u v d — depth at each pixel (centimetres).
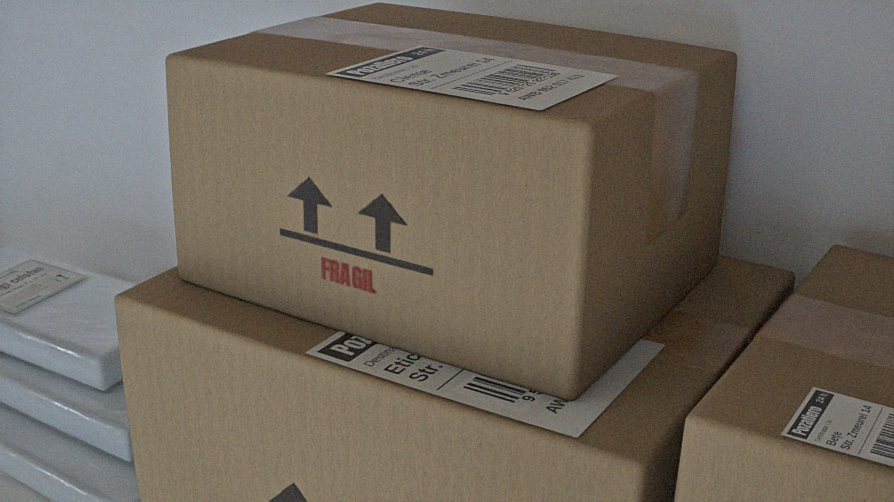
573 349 38.1
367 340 42.9
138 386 47.2
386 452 40.7
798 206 51.9
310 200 42.2
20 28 78.3
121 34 72.5
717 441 33.9
